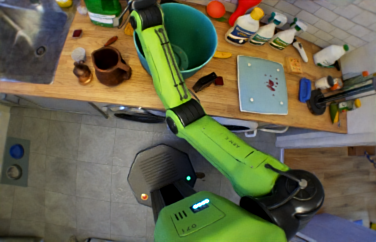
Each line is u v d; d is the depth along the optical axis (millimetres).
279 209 256
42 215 1370
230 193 1790
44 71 881
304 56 1034
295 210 252
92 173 1546
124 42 831
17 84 691
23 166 1385
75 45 777
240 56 928
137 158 1409
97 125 1609
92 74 777
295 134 1659
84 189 1508
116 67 641
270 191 310
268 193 315
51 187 1433
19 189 1350
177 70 477
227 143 396
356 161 2296
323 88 1010
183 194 1076
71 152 1525
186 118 480
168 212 372
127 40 835
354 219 2165
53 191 1432
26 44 868
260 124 1377
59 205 1427
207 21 680
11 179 1340
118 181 1588
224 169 390
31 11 749
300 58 1057
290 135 1757
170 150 1470
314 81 1061
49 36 906
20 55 853
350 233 1400
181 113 480
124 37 834
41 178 1420
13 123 1410
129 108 1049
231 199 1785
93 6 659
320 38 1034
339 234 1387
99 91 781
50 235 1359
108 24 791
